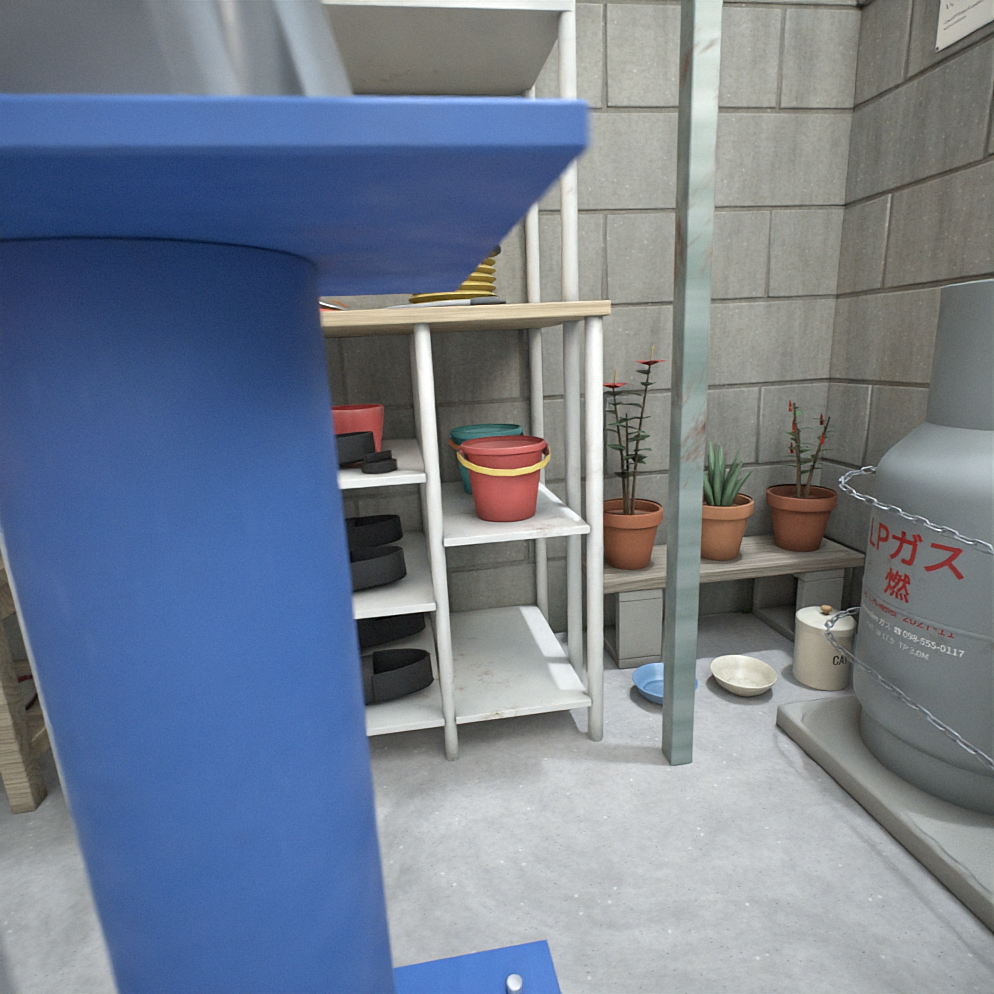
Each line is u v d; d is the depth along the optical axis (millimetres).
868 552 939
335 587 305
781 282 1399
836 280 1418
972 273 1088
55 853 903
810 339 1443
